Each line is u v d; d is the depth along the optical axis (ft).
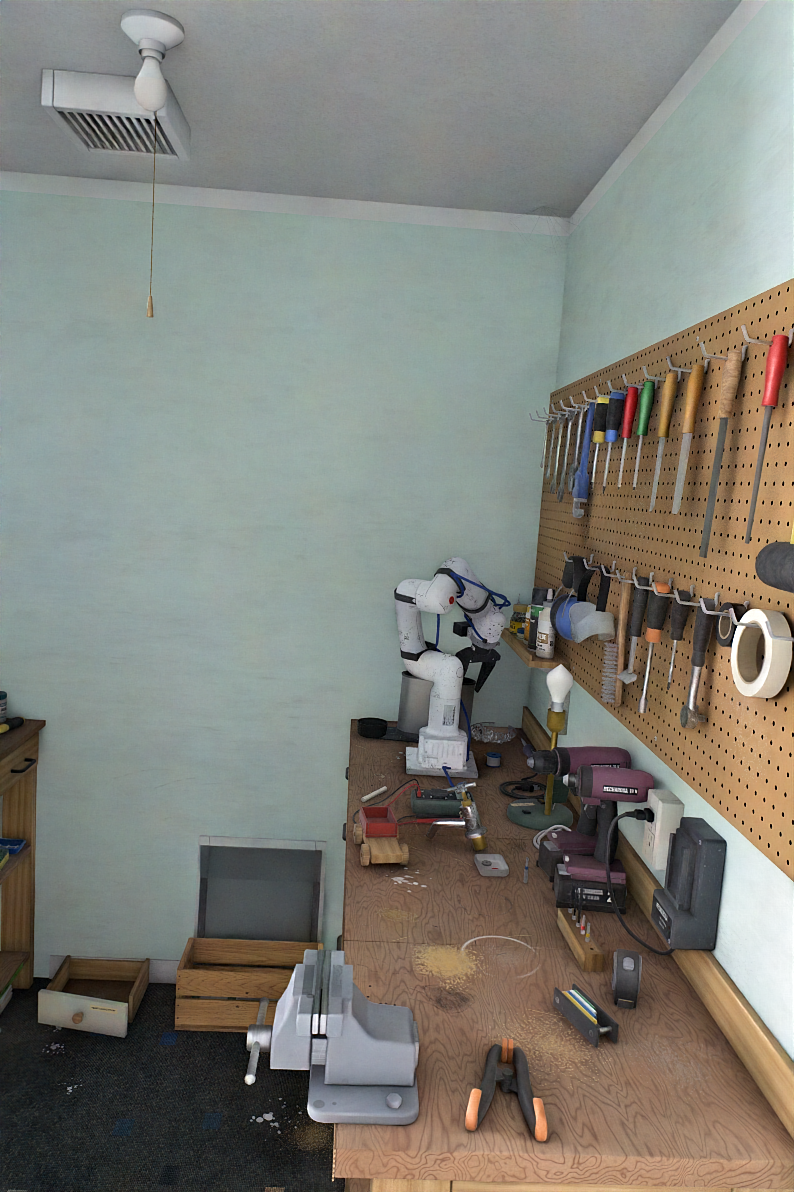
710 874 4.242
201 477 8.668
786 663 3.519
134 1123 7.271
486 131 6.595
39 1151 6.909
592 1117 3.444
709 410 4.597
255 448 8.655
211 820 9.110
